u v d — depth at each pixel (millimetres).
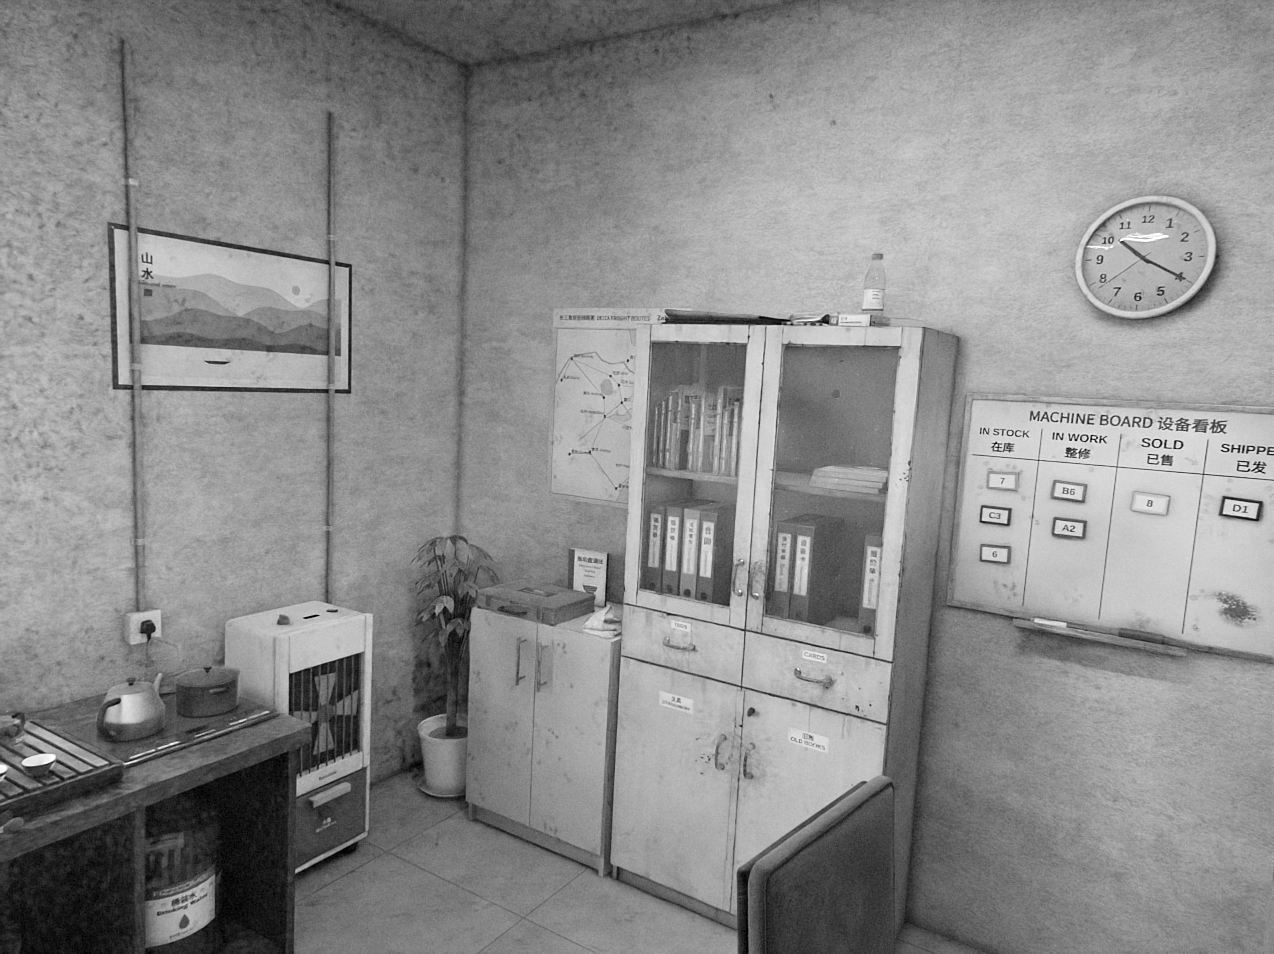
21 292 2221
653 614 2662
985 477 2476
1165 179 2206
